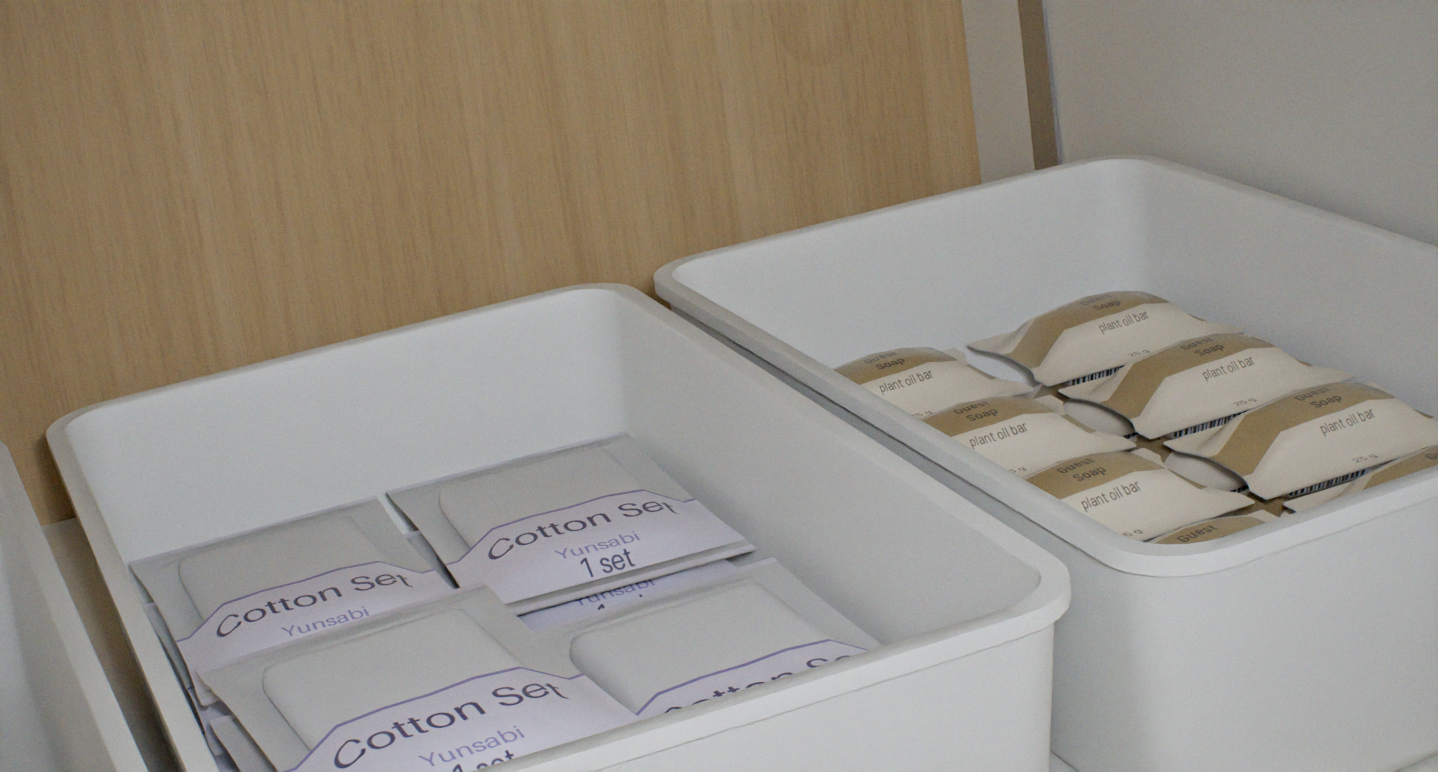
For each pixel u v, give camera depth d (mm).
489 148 743
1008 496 464
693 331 585
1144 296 643
